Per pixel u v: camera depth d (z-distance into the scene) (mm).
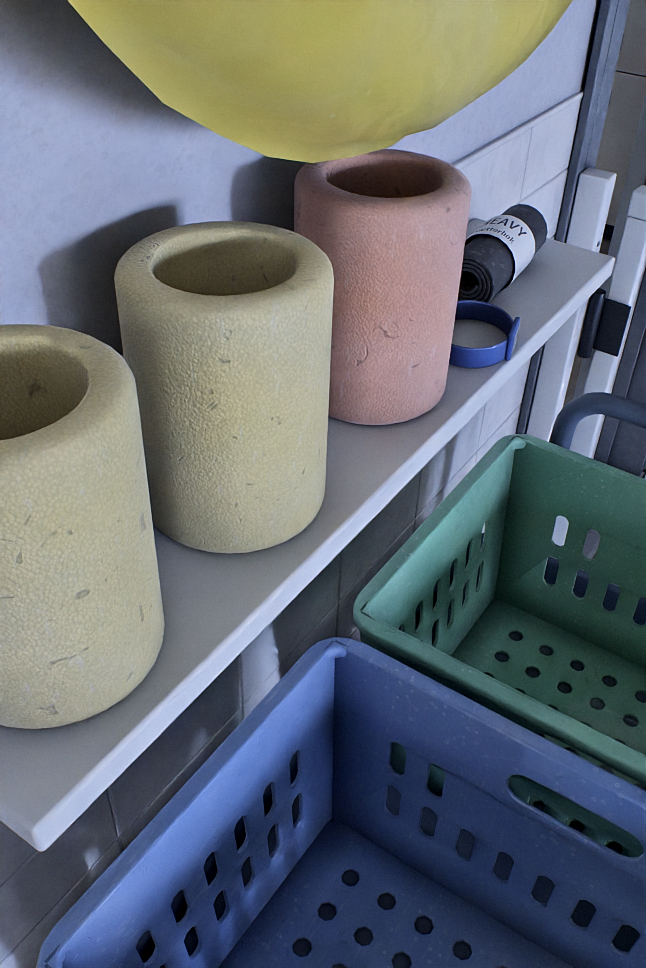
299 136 364
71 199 411
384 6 308
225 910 638
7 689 346
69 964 482
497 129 787
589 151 979
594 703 855
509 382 1093
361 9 299
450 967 655
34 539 301
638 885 581
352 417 538
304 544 460
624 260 1040
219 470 414
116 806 661
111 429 305
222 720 761
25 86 366
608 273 748
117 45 282
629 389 2272
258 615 424
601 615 888
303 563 450
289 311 374
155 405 403
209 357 376
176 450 412
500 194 840
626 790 558
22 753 358
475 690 623
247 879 709
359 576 908
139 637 368
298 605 805
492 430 1109
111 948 515
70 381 346
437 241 474
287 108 329
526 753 586
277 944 665
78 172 408
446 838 675
